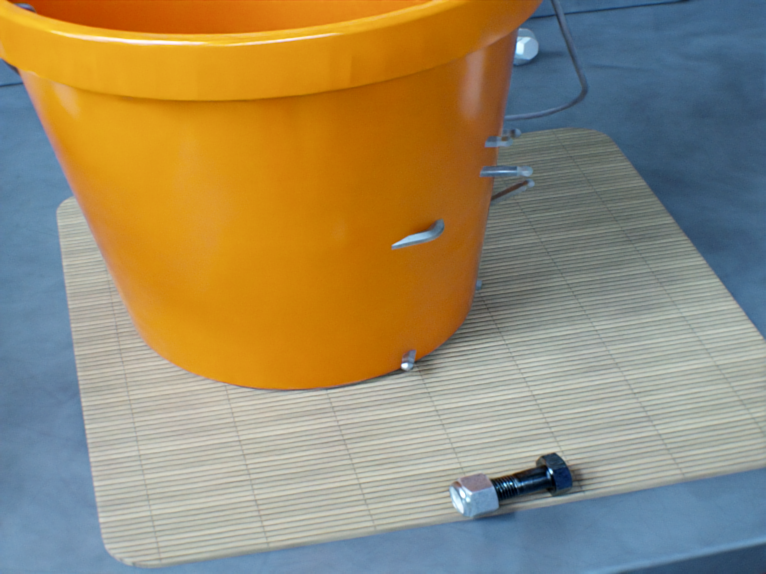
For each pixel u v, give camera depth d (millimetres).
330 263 716
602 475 736
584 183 961
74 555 709
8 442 780
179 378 814
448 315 804
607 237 908
